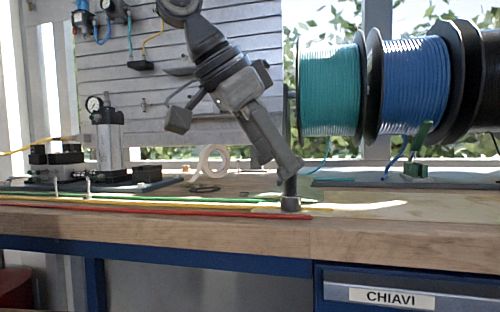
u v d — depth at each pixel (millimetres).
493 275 314
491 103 541
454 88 538
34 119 1106
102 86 972
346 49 618
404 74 561
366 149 924
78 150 735
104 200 486
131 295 1109
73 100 1074
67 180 644
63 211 414
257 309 979
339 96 597
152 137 940
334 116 622
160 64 910
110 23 944
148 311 1095
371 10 885
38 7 1050
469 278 311
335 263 353
